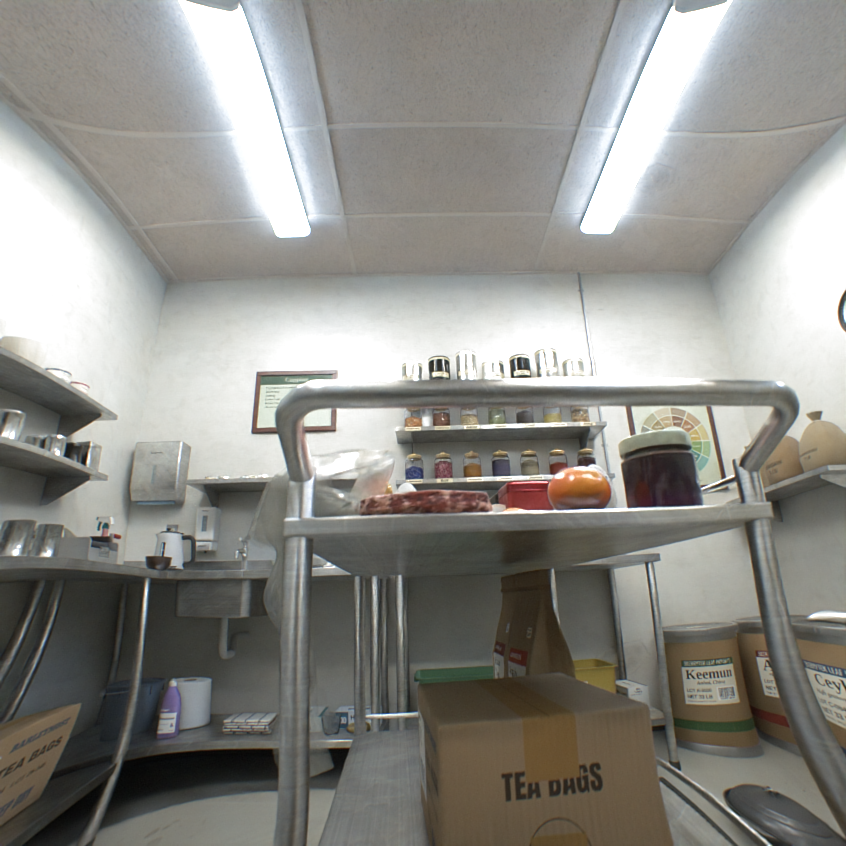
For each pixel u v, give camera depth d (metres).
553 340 3.265
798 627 2.051
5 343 1.833
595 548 0.626
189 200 2.626
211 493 2.746
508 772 0.410
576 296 3.381
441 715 0.455
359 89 2.084
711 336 3.322
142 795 2.068
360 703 0.972
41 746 1.688
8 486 1.960
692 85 2.112
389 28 1.843
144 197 2.571
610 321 3.327
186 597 2.185
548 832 0.398
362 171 2.539
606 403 0.372
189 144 2.281
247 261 3.174
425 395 0.355
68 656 2.264
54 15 1.906
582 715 0.432
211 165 2.414
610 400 0.370
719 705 2.183
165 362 3.120
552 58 1.978
